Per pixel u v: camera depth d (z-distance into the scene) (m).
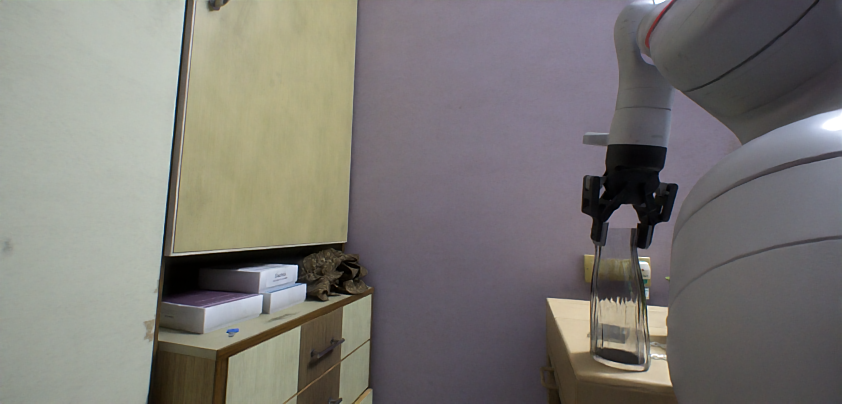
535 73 1.159
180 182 0.647
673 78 0.232
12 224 0.431
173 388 0.609
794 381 0.063
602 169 1.069
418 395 1.168
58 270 0.474
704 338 0.083
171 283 1.202
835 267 0.068
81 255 0.499
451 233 1.189
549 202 1.105
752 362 0.071
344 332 1.015
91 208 0.511
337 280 1.097
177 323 0.693
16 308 0.434
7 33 0.428
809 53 0.181
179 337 0.649
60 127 0.477
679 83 0.232
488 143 1.182
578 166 1.090
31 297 0.448
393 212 1.261
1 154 0.422
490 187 1.166
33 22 0.451
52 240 0.468
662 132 0.456
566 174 1.099
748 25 0.185
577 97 1.112
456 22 1.261
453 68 1.247
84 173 0.503
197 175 0.681
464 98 1.224
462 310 1.153
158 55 0.608
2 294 0.423
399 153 1.277
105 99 0.529
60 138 0.477
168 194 0.645
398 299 1.222
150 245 0.594
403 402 1.181
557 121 1.123
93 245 0.514
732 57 0.196
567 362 0.549
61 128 0.478
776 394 0.065
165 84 0.620
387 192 1.276
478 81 1.215
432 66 1.272
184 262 1.254
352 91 1.326
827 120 0.099
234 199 0.770
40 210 0.457
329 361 0.933
